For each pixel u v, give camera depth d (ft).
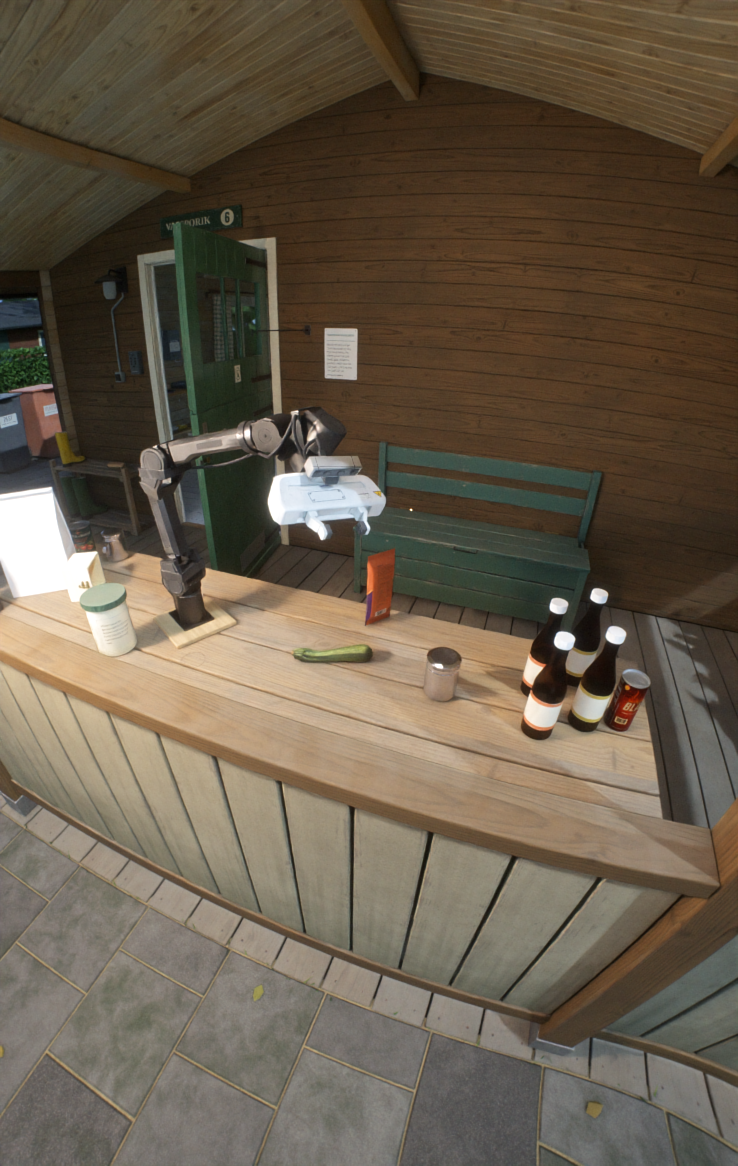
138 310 9.756
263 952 3.833
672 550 8.286
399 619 3.830
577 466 8.246
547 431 8.150
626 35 3.792
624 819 1.864
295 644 3.507
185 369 6.554
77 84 4.560
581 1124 2.656
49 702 3.065
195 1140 2.566
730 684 7.139
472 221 6.905
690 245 5.929
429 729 2.803
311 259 8.069
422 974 3.175
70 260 9.673
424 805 1.956
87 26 3.940
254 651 3.416
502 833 1.833
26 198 6.563
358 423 9.342
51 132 5.208
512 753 2.641
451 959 2.859
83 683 2.529
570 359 7.447
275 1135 2.612
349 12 4.104
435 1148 2.573
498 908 2.320
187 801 2.959
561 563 7.695
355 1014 3.394
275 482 2.364
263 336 8.835
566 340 7.323
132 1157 2.489
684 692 7.004
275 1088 2.864
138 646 3.409
